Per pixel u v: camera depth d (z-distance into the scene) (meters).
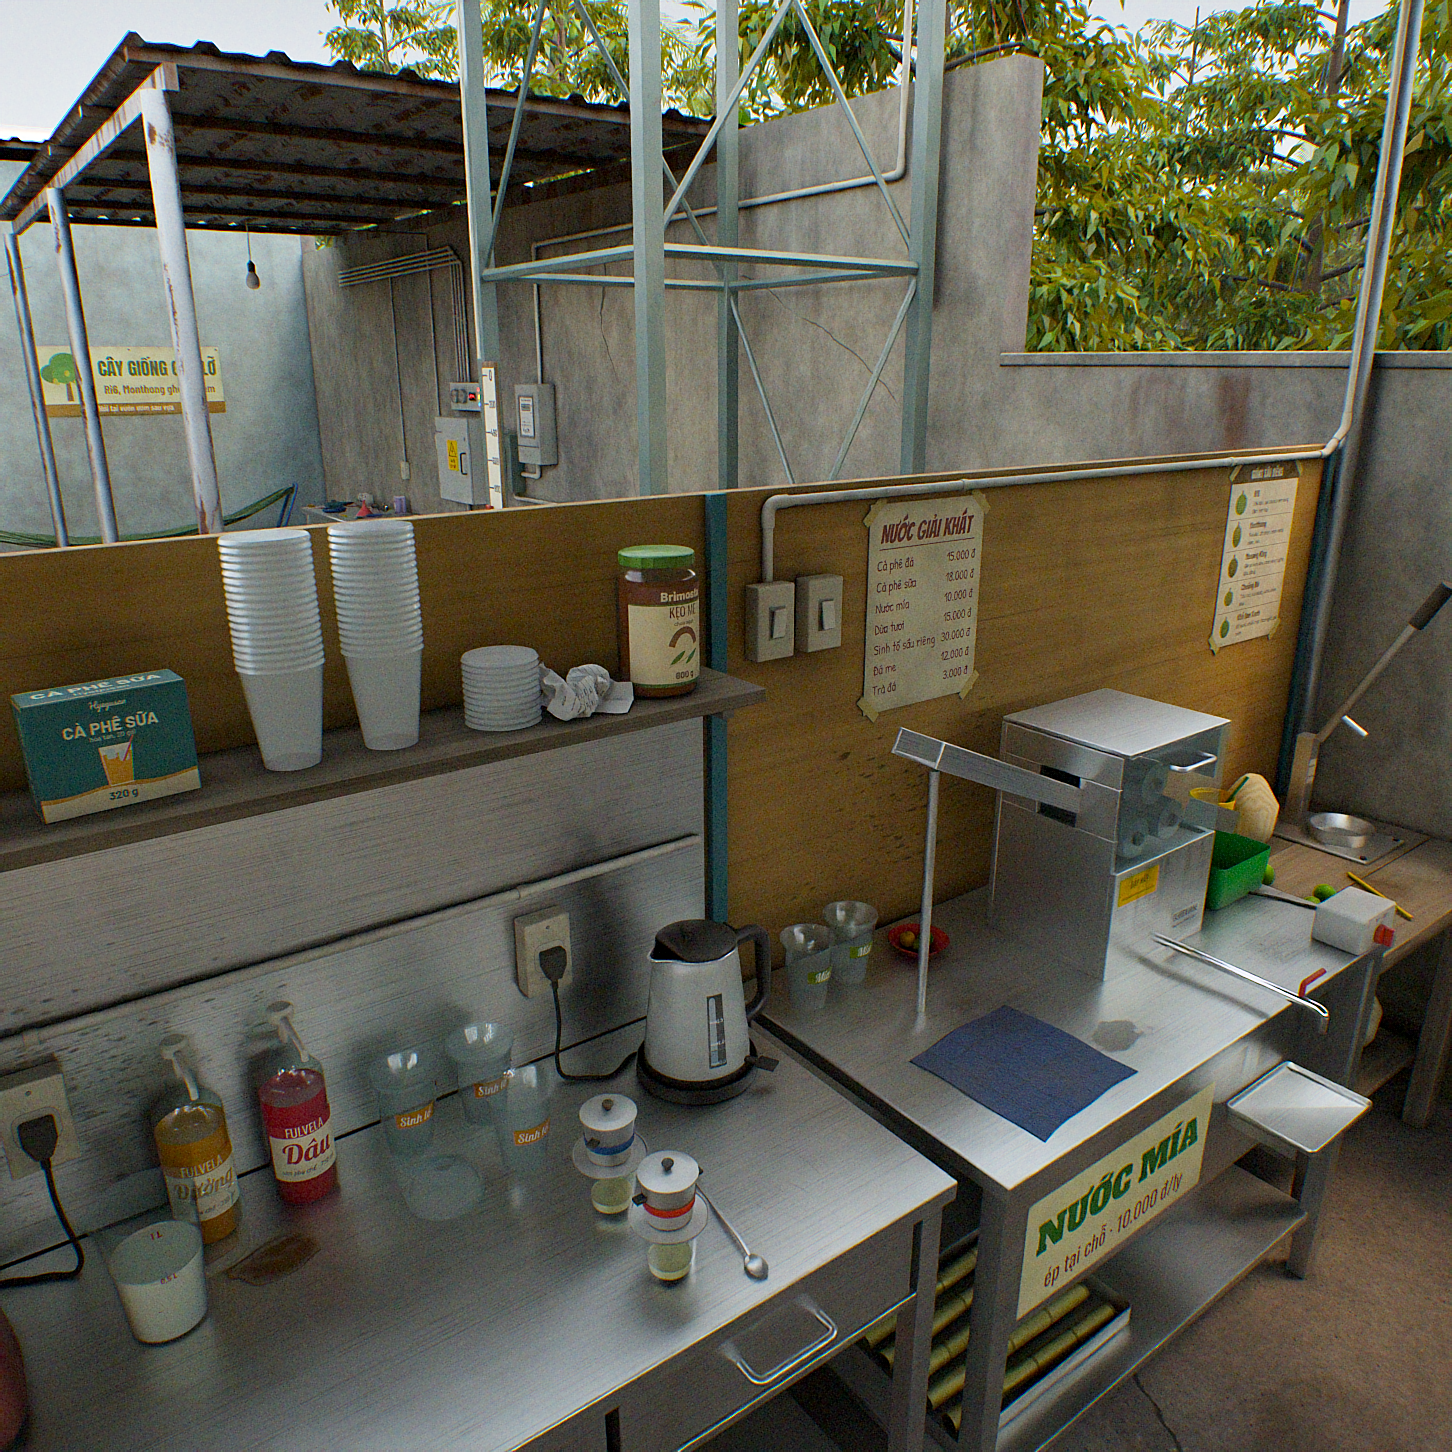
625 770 1.619
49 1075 1.209
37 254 7.697
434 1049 1.542
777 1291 1.236
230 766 1.216
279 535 1.150
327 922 1.398
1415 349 5.150
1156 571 2.327
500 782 1.499
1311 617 2.787
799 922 1.934
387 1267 1.267
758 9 8.665
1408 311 5.336
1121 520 2.207
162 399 8.408
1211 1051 1.664
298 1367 1.135
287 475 9.105
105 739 1.077
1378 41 12.949
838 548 1.769
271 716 1.174
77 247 7.830
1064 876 1.883
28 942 1.192
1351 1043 2.060
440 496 7.348
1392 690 2.721
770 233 4.252
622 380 5.292
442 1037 1.545
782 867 1.874
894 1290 1.413
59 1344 1.157
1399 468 2.611
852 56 9.218
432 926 1.491
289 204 6.692
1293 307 13.388
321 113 4.074
